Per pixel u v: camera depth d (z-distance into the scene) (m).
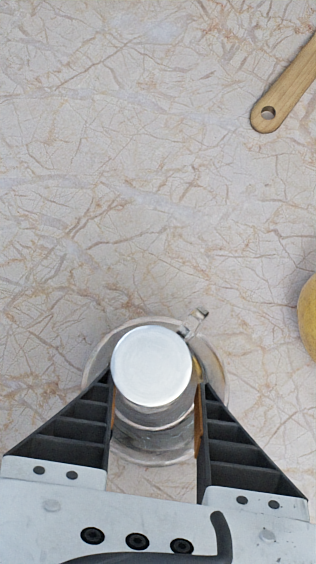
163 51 0.616
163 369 0.422
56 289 0.588
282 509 0.391
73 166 0.603
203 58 0.614
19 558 0.343
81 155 0.604
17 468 0.385
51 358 0.581
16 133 0.607
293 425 0.571
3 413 0.575
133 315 0.585
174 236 0.593
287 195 0.597
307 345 0.546
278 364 0.577
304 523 0.376
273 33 0.617
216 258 0.590
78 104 0.610
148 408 0.429
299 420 0.571
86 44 0.618
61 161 0.603
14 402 0.576
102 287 0.588
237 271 0.588
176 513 0.368
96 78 0.613
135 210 0.597
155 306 0.585
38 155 0.604
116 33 0.619
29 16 0.622
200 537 0.360
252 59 0.614
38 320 0.585
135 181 0.600
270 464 0.416
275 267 0.588
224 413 0.445
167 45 0.616
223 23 0.619
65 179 0.601
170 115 0.608
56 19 0.621
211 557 0.265
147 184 0.599
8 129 0.608
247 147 0.603
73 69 0.615
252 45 0.615
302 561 0.360
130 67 0.614
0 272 0.591
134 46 0.617
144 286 0.588
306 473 0.565
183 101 0.609
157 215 0.596
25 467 0.386
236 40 0.616
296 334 0.581
